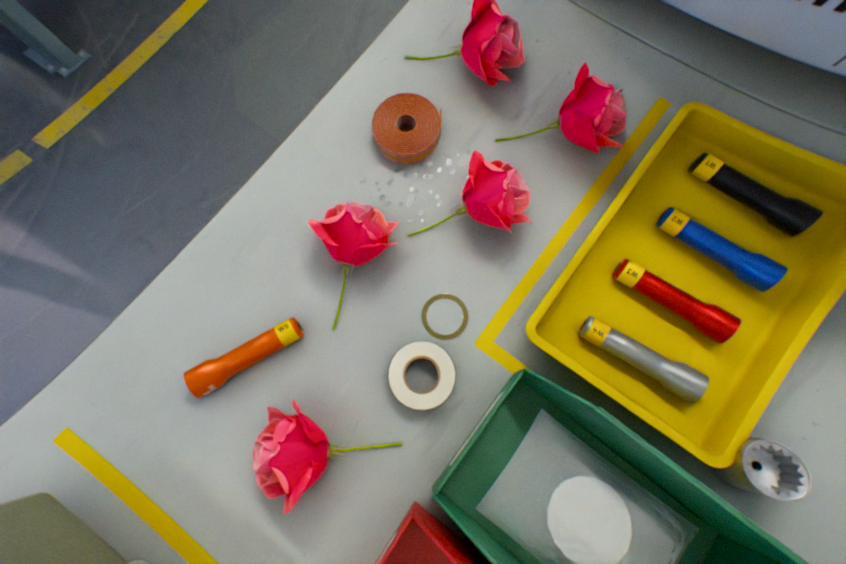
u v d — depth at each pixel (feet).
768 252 1.893
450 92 2.126
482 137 2.067
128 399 1.833
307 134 2.093
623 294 1.867
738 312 1.839
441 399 1.729
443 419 1.781
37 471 1.785
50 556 1.497
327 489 1.734
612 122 1.903
